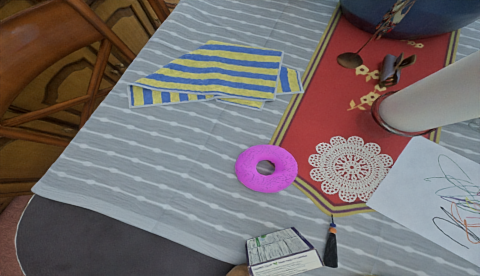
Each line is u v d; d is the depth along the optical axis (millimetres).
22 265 235
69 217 253
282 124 295
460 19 285
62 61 577
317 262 175
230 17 366
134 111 300
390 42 349
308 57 338
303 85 318
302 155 280
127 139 286
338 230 250
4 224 937
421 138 290
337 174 271
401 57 278
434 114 187
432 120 196
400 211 257
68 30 332
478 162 281
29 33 305
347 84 320
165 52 330
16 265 883
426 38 348
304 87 317
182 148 283
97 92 443
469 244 246
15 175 597
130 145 283
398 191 264
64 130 673
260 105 305
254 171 241
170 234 246
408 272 236
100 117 291
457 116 177
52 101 606
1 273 872
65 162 269
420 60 337
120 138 286
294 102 308
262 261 177
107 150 280
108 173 270
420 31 311
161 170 272
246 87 309
